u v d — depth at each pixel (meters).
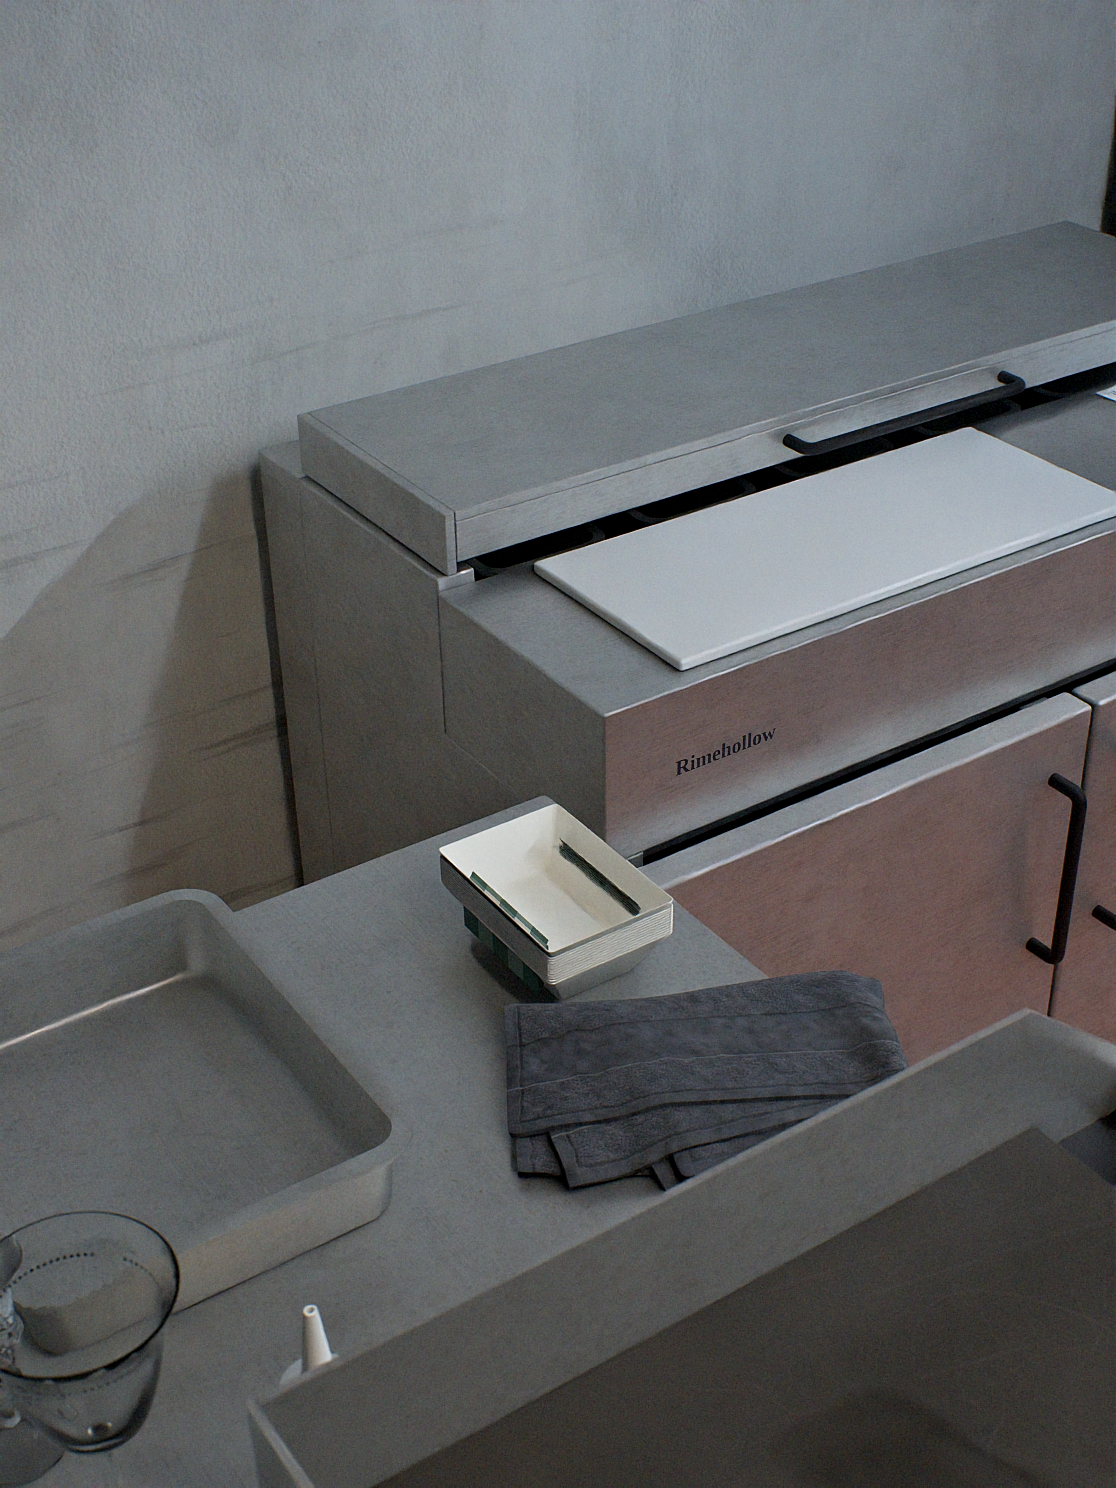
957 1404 0.830
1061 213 2.852
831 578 1.931
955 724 2.108
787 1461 0.808
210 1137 1.274
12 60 1.924
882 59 2.539
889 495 2.092
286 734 2.480
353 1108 1.240
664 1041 1.298
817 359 2.240
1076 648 2.094
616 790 1.794
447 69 2.196
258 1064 1.334
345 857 2.392
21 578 2.179
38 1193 1.232
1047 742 2.053
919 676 1.966
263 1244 1.157
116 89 1.996
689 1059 1.282
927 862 2.026
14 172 1.975
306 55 2.095
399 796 2.191
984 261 2.527
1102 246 2.574
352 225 2.217
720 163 2.467
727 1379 0.845
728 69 2.411
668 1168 1.229
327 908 1.485
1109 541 2.045
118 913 1.376
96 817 2.374
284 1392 0.745
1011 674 2.050
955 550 1.978
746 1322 0.872
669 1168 1.229
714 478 2.085
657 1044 1.295
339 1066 1.241
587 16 2.267
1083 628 2.086
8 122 1.949
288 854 2.567
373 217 2.227
